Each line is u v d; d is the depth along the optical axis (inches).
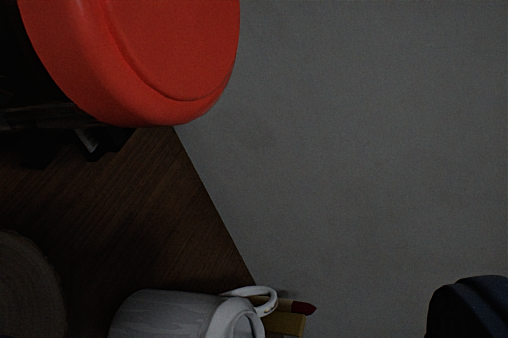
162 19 3.74
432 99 13.62
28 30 3.45
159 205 16.35
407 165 15.35
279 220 19.12
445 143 14.38
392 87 13.80
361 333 22.22
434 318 3.62
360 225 17.77
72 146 13.45
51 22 3.33
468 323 3.06
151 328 13.81
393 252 18.10
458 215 15.94
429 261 17.76
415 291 19.09
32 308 11.58
